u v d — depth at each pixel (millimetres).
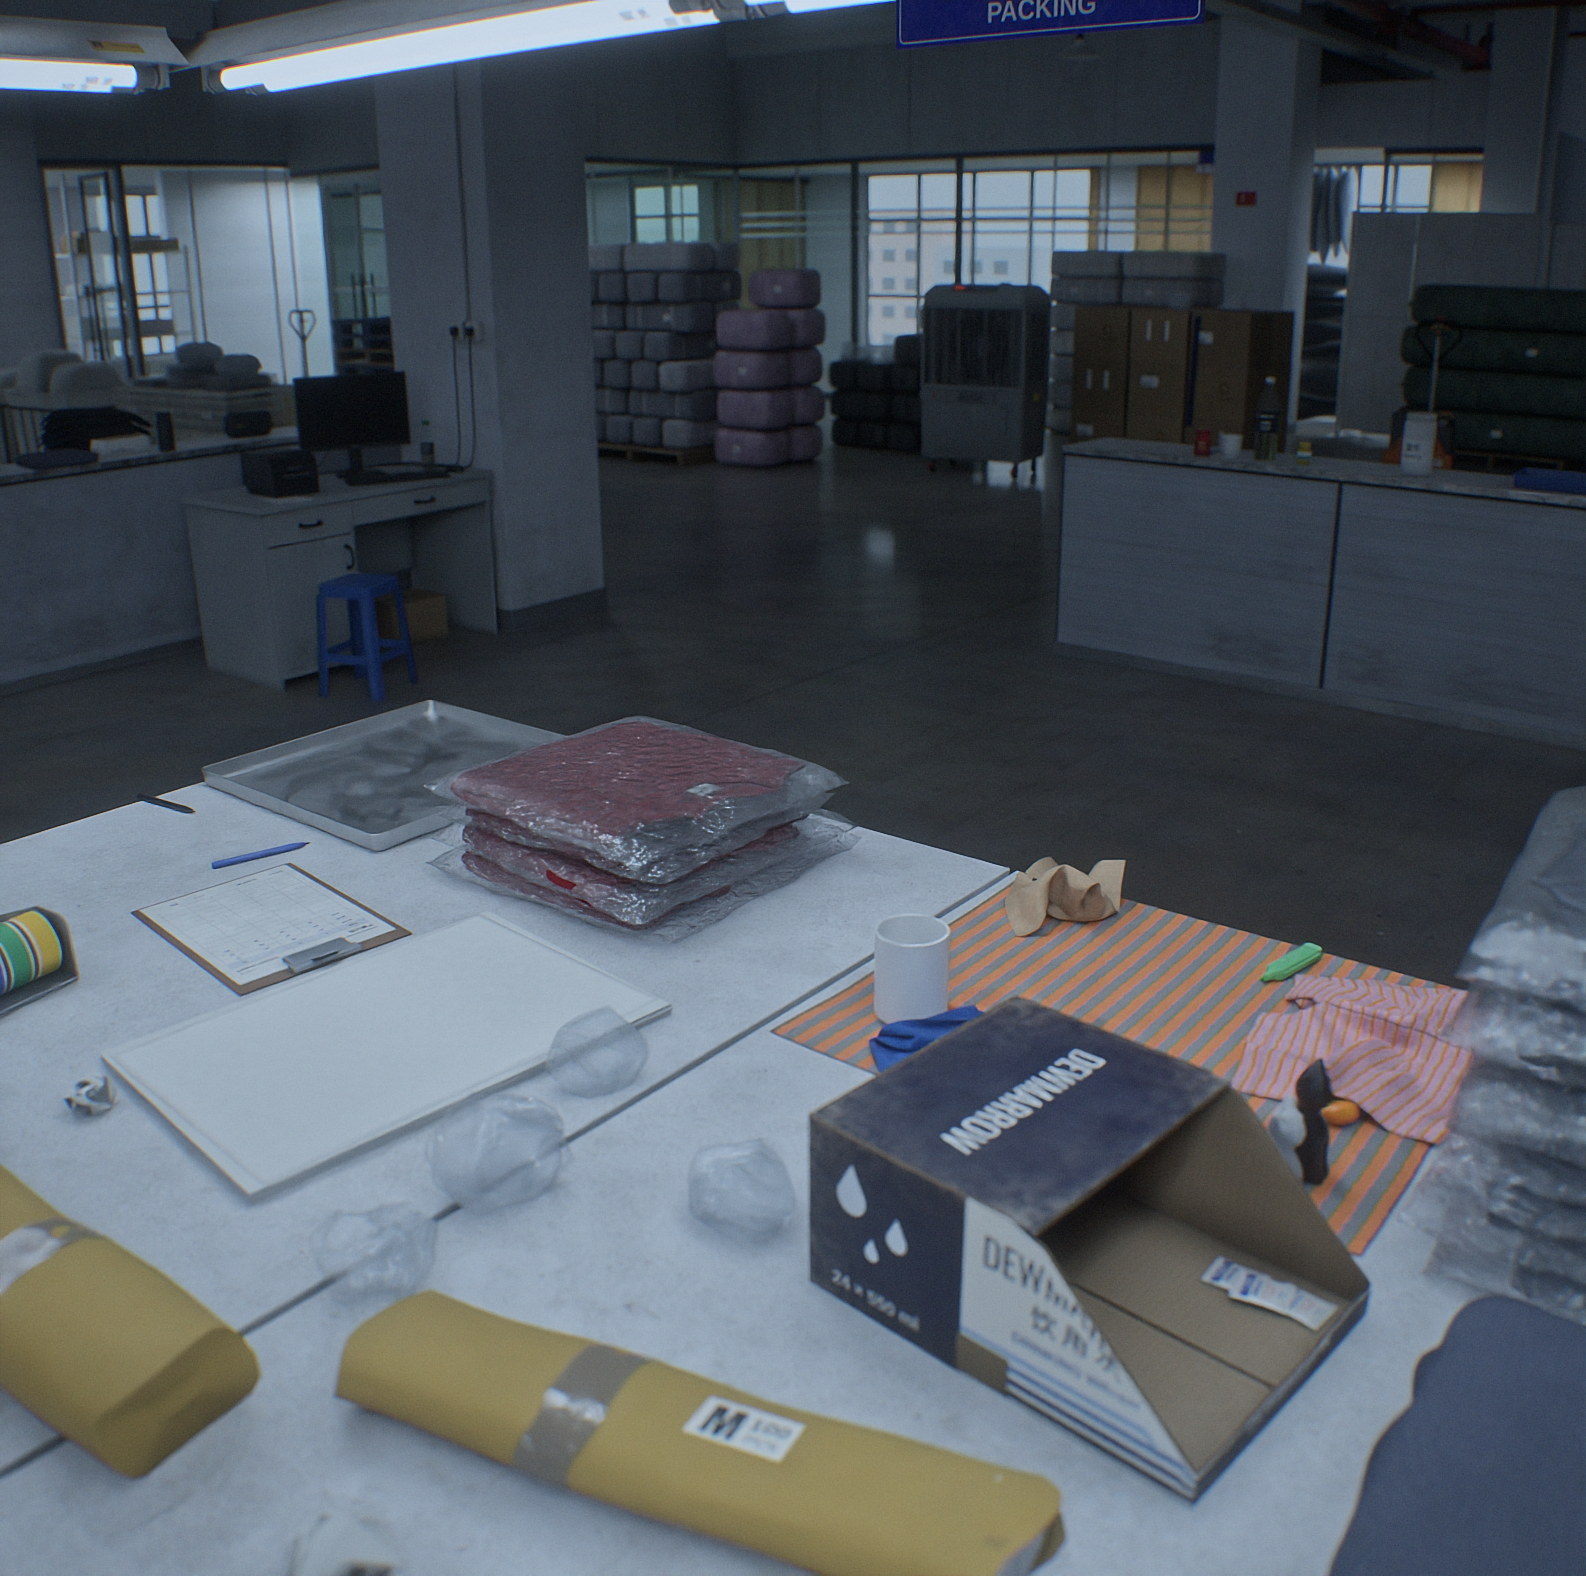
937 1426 1040
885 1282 1125
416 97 6377
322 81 1901
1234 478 5761
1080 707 5726
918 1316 1108
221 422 9443
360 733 2545
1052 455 12591
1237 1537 937
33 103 13885
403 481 6361
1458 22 14669
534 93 6347
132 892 1931
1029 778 4973
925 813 4676
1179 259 12862
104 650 6360
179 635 6637
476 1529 950
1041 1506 893
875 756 5197
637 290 11918
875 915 1859
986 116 14964
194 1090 1442
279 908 1875
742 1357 1110
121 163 14723
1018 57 14562
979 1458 1010
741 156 17001
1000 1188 1049
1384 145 13524
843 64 15825
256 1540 936
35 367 11506
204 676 6260
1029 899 1808
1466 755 5162
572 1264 1216
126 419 6687
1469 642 5361
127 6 1821
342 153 15586
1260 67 12889
